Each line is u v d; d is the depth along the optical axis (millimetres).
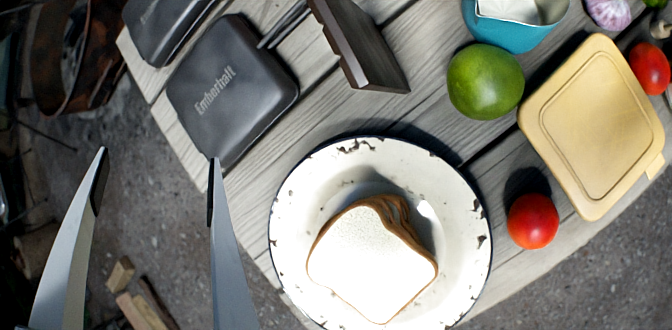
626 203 281
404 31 328
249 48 339
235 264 128
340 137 376
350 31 196
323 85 369
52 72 1532
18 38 1941
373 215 324
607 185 245
